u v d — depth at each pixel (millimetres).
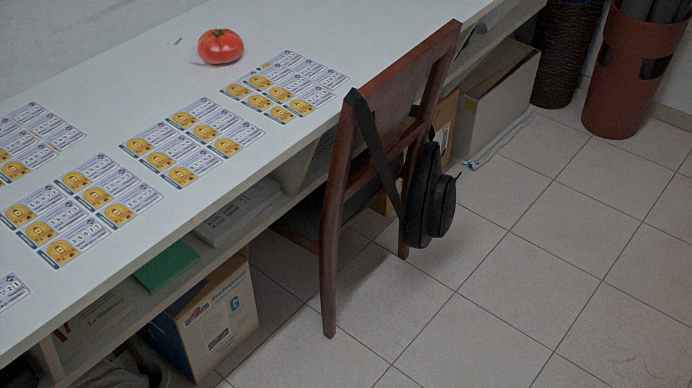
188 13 1576
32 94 1328
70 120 1263
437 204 1698
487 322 1872
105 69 1395
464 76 2171
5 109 1291
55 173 1149
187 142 1210
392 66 1279
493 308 1908
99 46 1434
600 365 1767
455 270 2015
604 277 1994
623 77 2278
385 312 1900
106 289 983
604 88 2357
